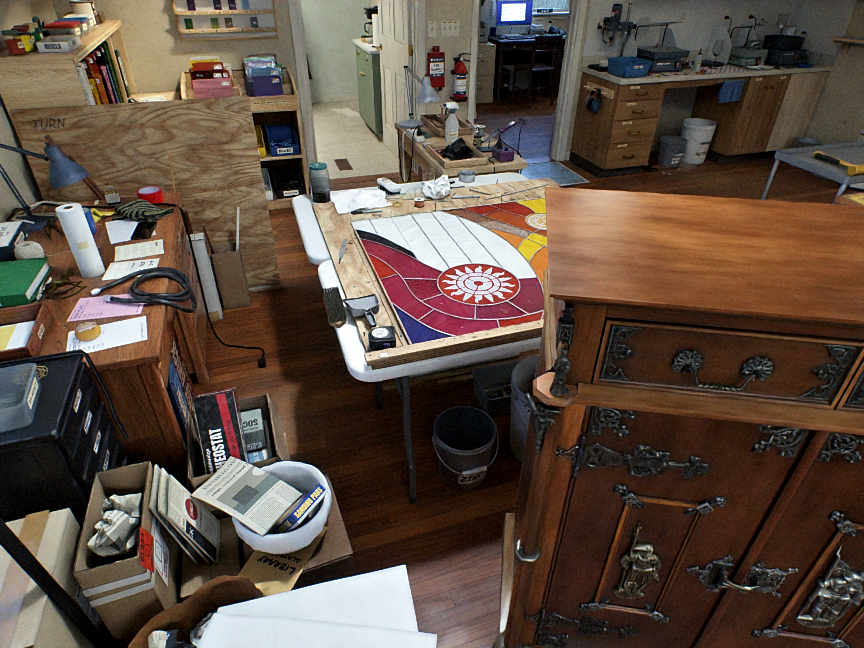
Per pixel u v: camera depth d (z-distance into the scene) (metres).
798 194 4.735
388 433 2.368
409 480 2.161
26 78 2.528
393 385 2.600
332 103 7.344
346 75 7.292
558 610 1.413
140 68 3.942
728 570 1.216
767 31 5.379
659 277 0.899
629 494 1.125
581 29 4.782
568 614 1.416
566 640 1.488
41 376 1.394
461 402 2.534
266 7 3.970
